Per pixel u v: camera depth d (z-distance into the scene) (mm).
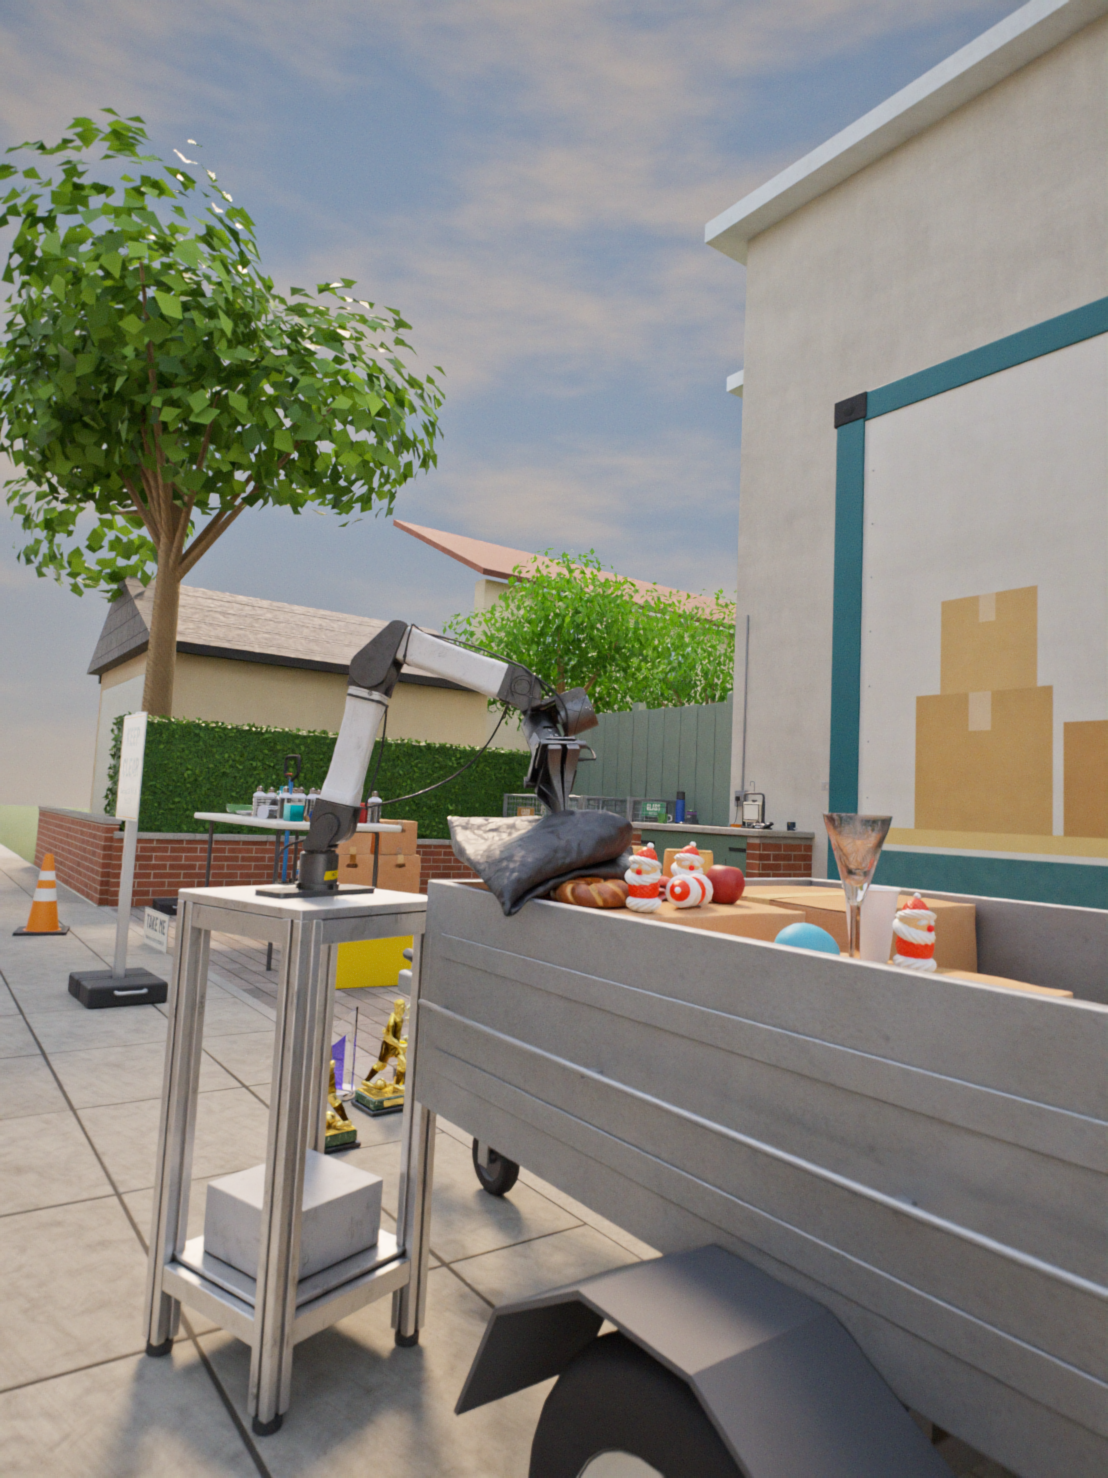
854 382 6438
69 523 9302
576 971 1104
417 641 1488
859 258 6500
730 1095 893
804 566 6655
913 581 3148
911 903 1051
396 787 8185
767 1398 684
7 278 6572
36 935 5192
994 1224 676
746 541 7147
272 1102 1267
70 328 7169
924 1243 718
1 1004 3541
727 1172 887
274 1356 1226
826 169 6583
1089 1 5159
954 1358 691
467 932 1321
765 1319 761
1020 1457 647
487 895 1286
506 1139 1195
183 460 8758
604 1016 1057
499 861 1238
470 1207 1949
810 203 6922
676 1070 955
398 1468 1174
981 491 2974
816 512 6610
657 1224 958
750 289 7360
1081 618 2683
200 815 5488
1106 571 2638
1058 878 2670
